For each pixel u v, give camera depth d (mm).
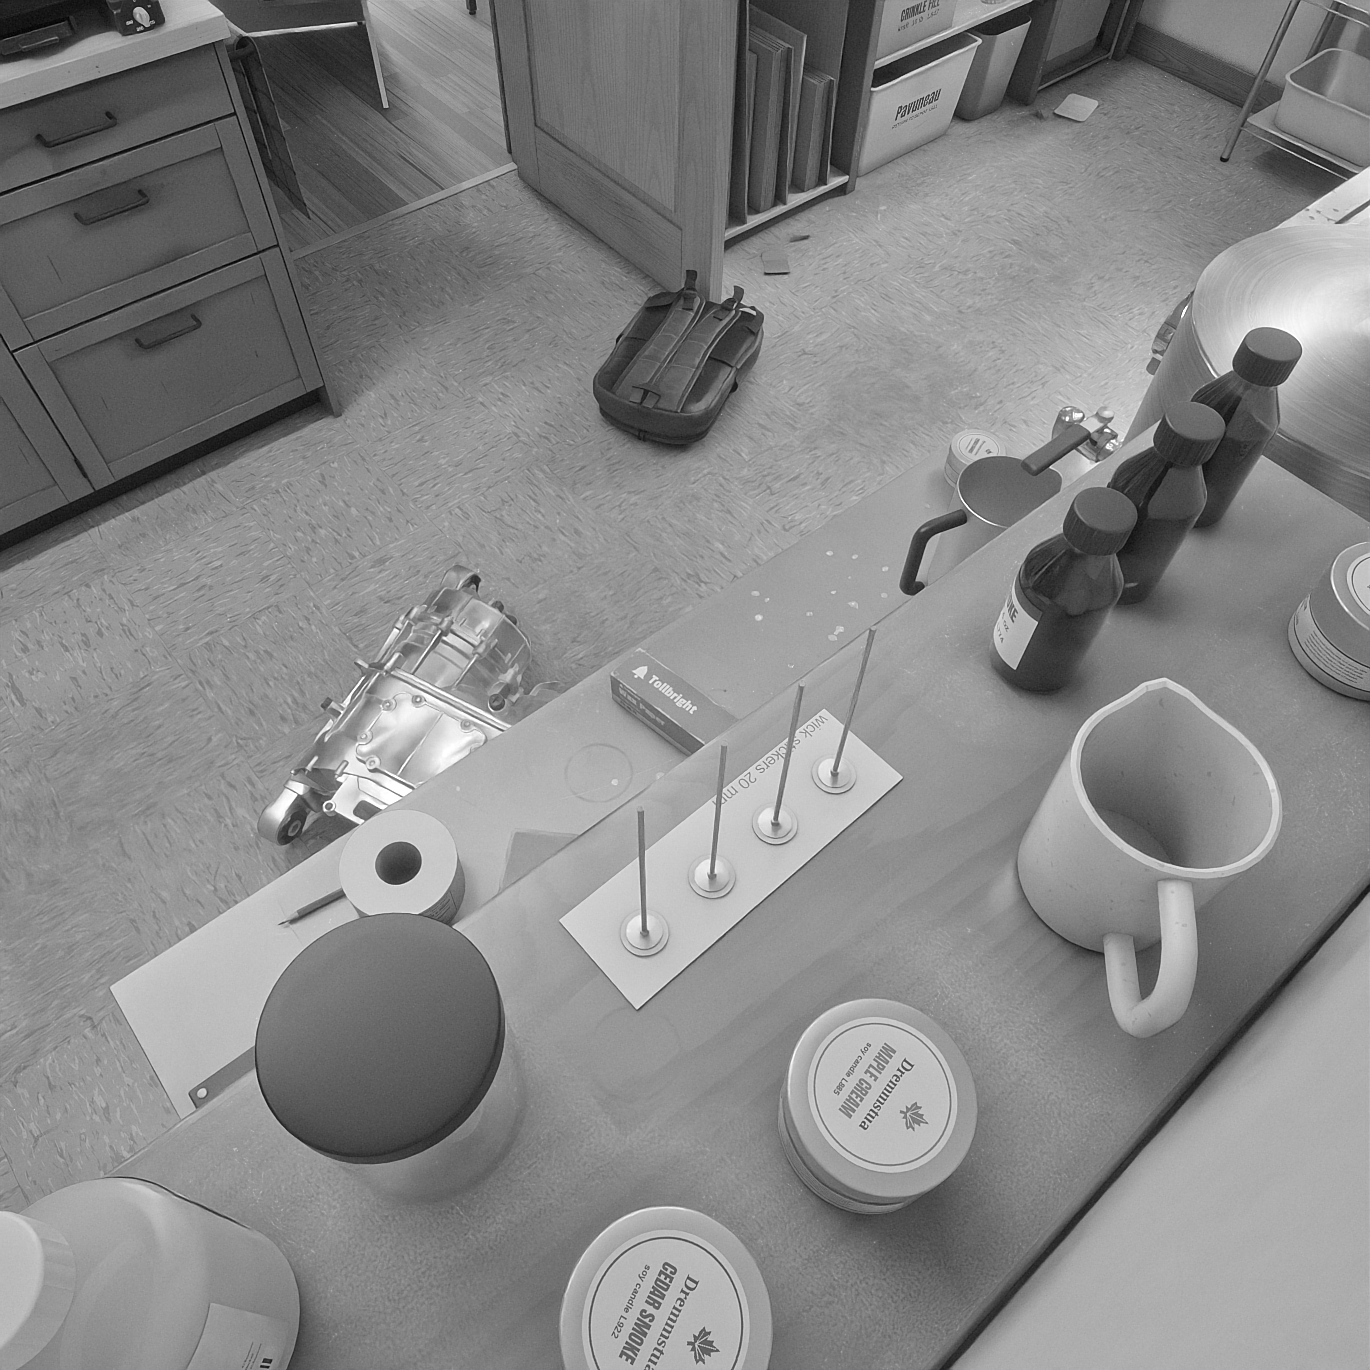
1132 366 2758
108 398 2182
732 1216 383
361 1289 368
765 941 442
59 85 1747
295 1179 387
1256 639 537
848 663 523
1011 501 1156
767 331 2809
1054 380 2721
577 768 1061
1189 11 3498
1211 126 3447
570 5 2571
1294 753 499
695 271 2694
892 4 2814
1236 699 516
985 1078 412
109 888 1890
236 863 1922
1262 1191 232
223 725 2086
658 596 2293
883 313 2862
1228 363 700
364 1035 325
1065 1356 254
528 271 2936
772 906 451
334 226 3038
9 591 2265
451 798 1039
